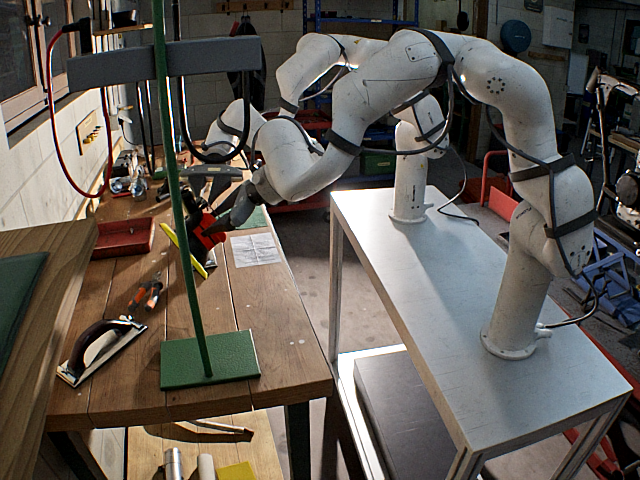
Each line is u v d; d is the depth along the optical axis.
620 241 1.379
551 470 1.404
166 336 0.918
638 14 5.890
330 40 0.983
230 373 0.809
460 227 1.296
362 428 1.525
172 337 0.914
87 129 1.480
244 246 1.272
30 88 1.080
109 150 0.593
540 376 0.741
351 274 2.729
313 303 2.466
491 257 1.138
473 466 0.650
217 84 3.580
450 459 1.272
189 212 0.819
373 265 1.109
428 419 1.434
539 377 0.739
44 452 0.744
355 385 1.723
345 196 1.501
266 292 1.071
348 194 1.517
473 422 0.662
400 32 0.619
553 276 1.693
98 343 0.870
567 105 6.943
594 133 2.888
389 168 3.951
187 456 1.338
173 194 0.618
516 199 2.238
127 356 0.852
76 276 0.388
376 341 2.177
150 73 0.545
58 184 1.152
